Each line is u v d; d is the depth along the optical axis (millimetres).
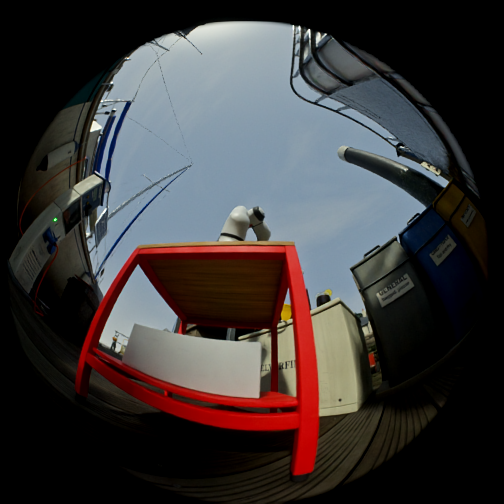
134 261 329
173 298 526
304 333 188
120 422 93
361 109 287
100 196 807
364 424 132
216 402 134
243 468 68
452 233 208
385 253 586
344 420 219
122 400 215
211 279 425
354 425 154
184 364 211
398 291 455
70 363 169
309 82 273
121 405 177
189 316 628
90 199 684
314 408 111
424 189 719
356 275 699
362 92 149
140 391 122
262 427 102
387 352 375
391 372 304
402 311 402
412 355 261
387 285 519
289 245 326
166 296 485
